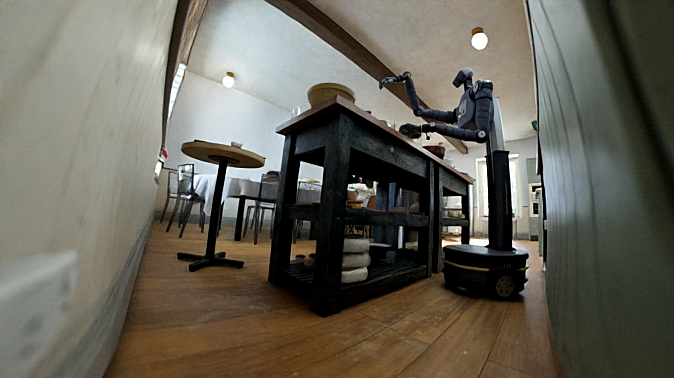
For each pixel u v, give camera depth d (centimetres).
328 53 321.4
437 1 211.6
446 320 78.9
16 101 9.9
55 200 14.5
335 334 67.3
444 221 176.3
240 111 444.5
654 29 11.2
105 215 31.3
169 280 91.2
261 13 248.8
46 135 12.1
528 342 55.1
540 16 28.3
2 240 11.1
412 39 276.2
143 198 103.3
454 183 207.9
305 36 288.6
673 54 10.6
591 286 19.0
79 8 12.0
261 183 256.6
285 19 259.0
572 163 28.0
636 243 11.4
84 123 17.1
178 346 46.5
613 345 15.3
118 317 40.1
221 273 117.7
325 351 56.9
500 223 120.2
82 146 17.8
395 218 120.9
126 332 45.3
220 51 321.0
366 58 302.2
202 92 390.3
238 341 55.9
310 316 79.4
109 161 29.2
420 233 155.8
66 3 11.4
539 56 41.5
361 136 107.8
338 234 88.6
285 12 225.3
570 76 21.2
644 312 11.6
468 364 48.8
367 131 111.7
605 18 13.0
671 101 10.2
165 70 67.1
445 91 388.1
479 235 587.9
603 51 12.8
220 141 411.3
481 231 579.7
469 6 208.6
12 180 10.6
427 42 277.4
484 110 117.7
